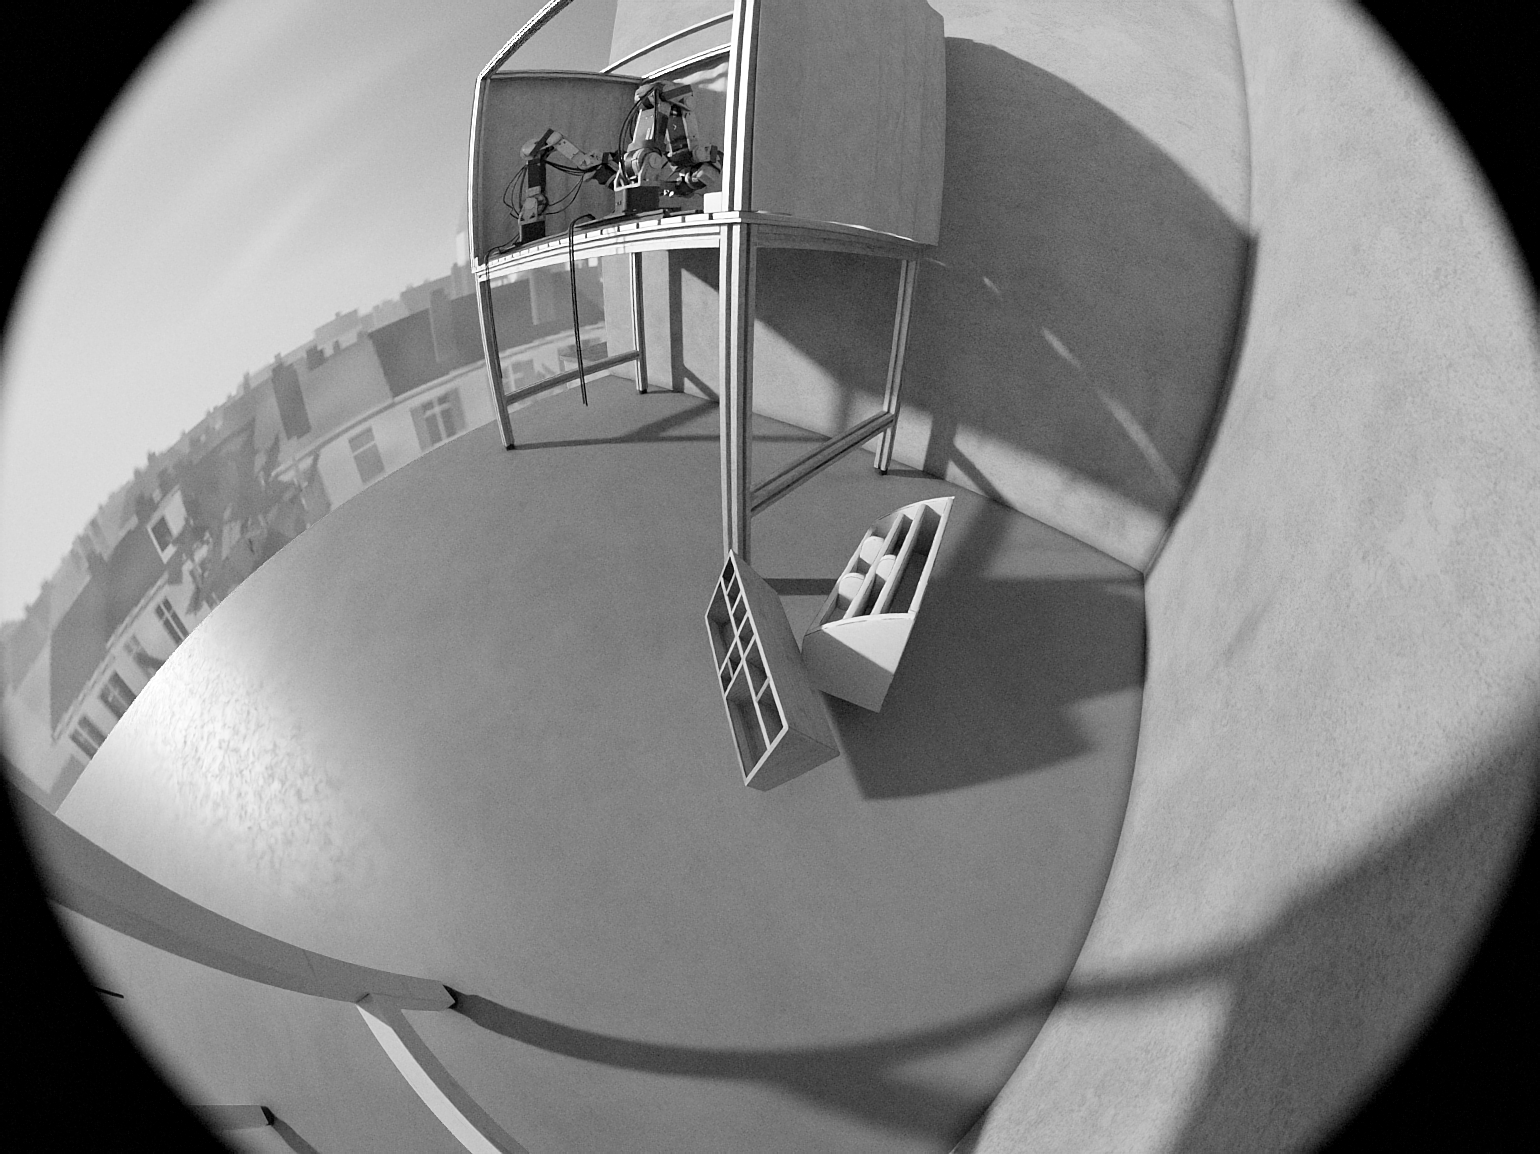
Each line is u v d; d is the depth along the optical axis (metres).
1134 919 0.319
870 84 0.476
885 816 0.622
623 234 0.659
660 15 0.774
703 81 0.955
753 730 0.662
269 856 0.268
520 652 0.831
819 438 1.646
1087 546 1.211
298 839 0.347
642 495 1.300
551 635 0.874
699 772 0.675
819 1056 0.309
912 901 0.506
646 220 0.618
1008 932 0.440
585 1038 0.294
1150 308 0.749
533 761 0.651
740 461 0.799
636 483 1.353
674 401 1.915
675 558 1.086
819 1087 0.263
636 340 1.829
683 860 0.555
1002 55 0.493
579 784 0.633
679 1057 0.297
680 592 0.997
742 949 0.451
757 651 0.617
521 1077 0.197
